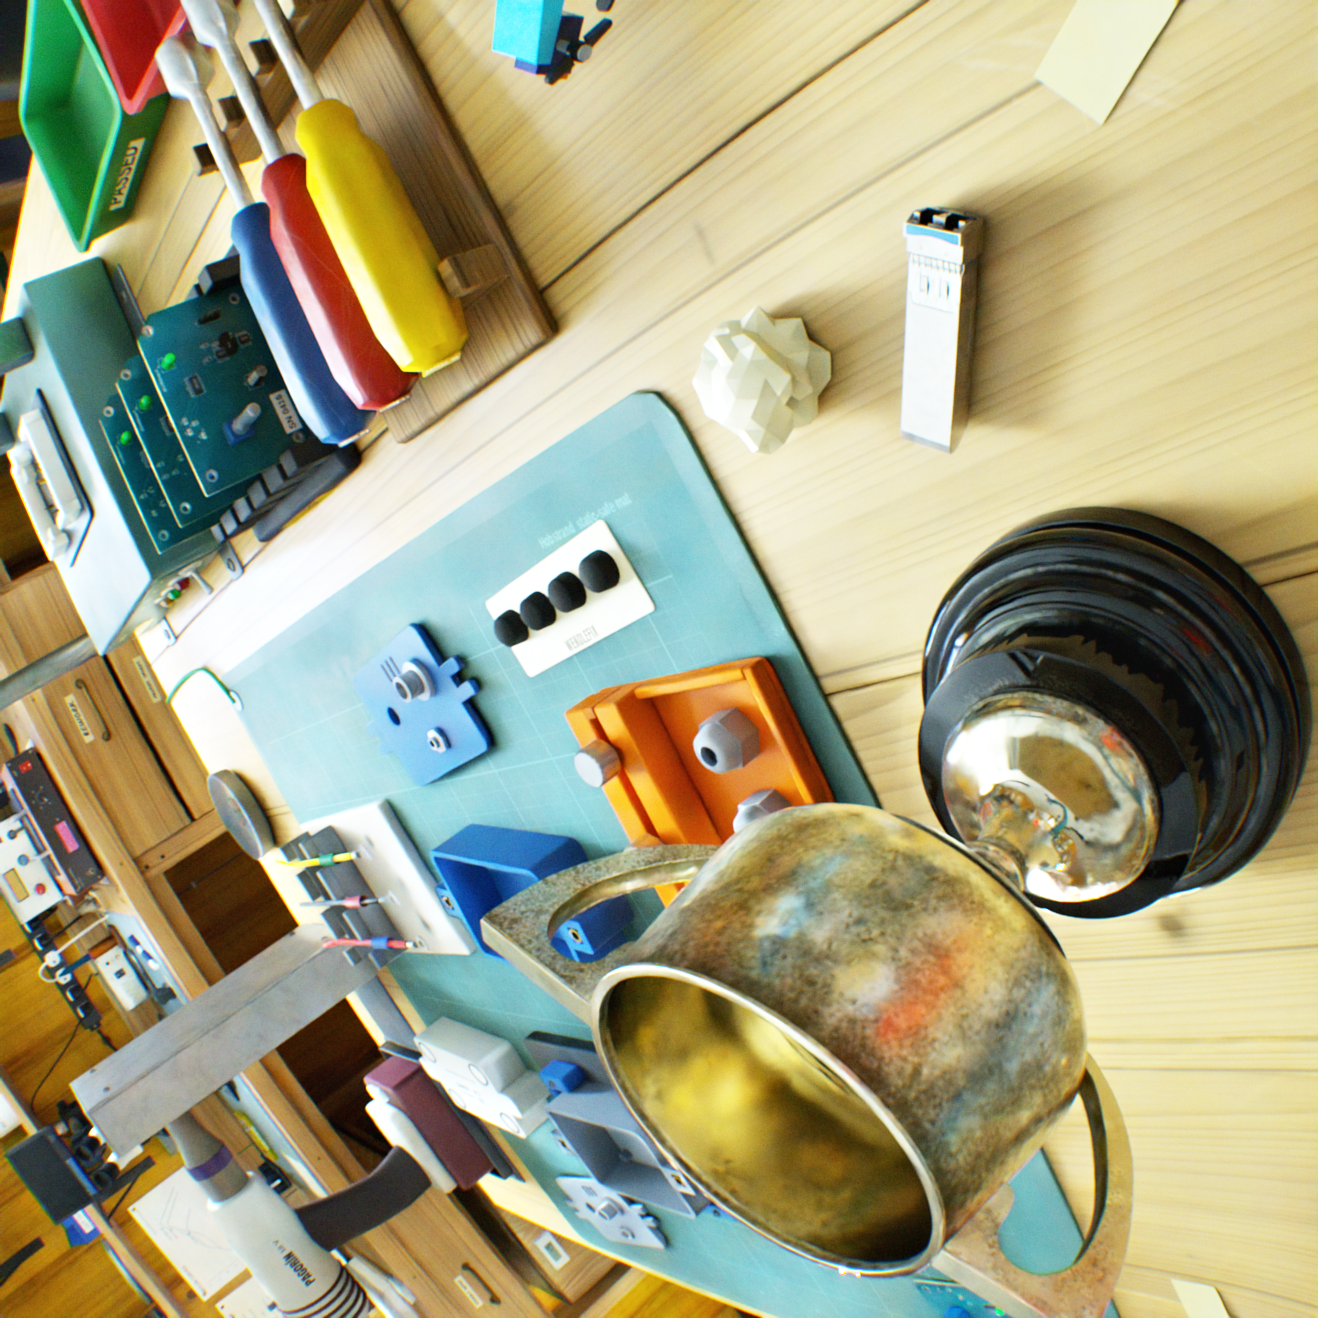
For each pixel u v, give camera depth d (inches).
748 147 10.19
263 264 14.20
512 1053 25.43
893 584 11.58
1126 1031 11.99
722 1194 7.55
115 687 67.42
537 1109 25.65
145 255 20.63
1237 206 7.31
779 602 12.85
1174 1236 12.91
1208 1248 12.54
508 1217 77.59
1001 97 8.21
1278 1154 11.03
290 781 27.53
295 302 14.34
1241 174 7.16
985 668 9.07
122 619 25.25
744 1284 23.80
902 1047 5.68
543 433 14.35
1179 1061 11.58
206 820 70.49
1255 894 9.95
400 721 21.06
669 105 10.54
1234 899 10.17
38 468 25.39
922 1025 5.77
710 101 10.19
